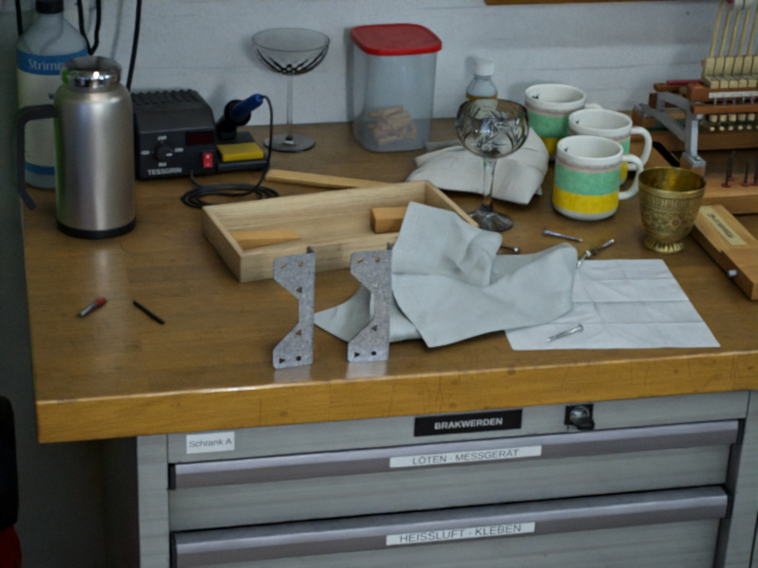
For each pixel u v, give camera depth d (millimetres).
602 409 1900
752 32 2237
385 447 1867
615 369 1853
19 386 2565
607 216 2189
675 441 1940
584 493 1974
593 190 2164
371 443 1856
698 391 1888
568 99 2401
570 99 2399
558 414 1891
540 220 2185
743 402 1937
